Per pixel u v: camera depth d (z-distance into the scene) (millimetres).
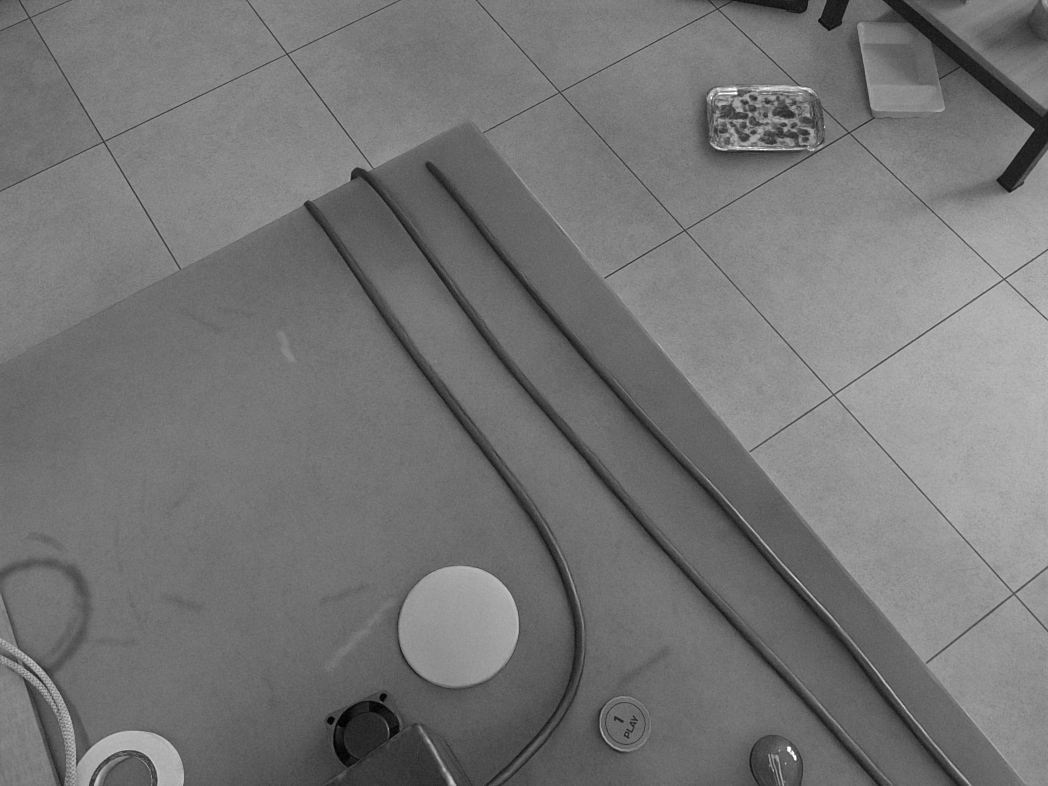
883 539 1398
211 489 466
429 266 522
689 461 463
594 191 1686
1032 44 1587
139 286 1611
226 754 412
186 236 1655
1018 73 1559
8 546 454
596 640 431
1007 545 1392
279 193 1694
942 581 1369
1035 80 1552
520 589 442
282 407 485
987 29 1603
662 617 435
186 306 512
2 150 1746
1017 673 1311
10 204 1691
